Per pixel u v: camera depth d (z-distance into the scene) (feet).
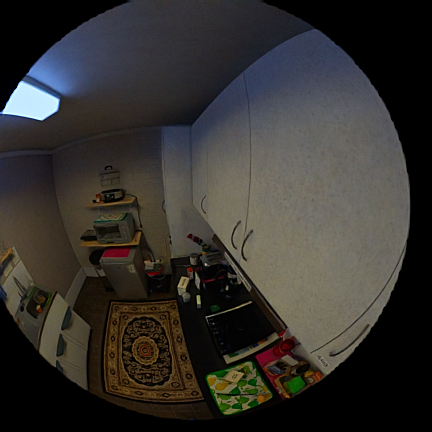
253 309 2.233
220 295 2.981
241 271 1.489
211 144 2.156
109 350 2.179
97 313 3.833
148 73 1.410
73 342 1.255
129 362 1.955
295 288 0.692
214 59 1.148
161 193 5.853
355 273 0.251
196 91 2.278
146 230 6.182
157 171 5.522
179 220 4.258
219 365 1.152
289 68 0.406
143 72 1.347
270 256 1.024
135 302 5.090
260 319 1.934
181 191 3.997
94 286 5.441
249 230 1.355
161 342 3.236
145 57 0.965
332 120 0.336
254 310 2.201
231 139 1.495
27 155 1.888
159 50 0.870
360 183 0.271
